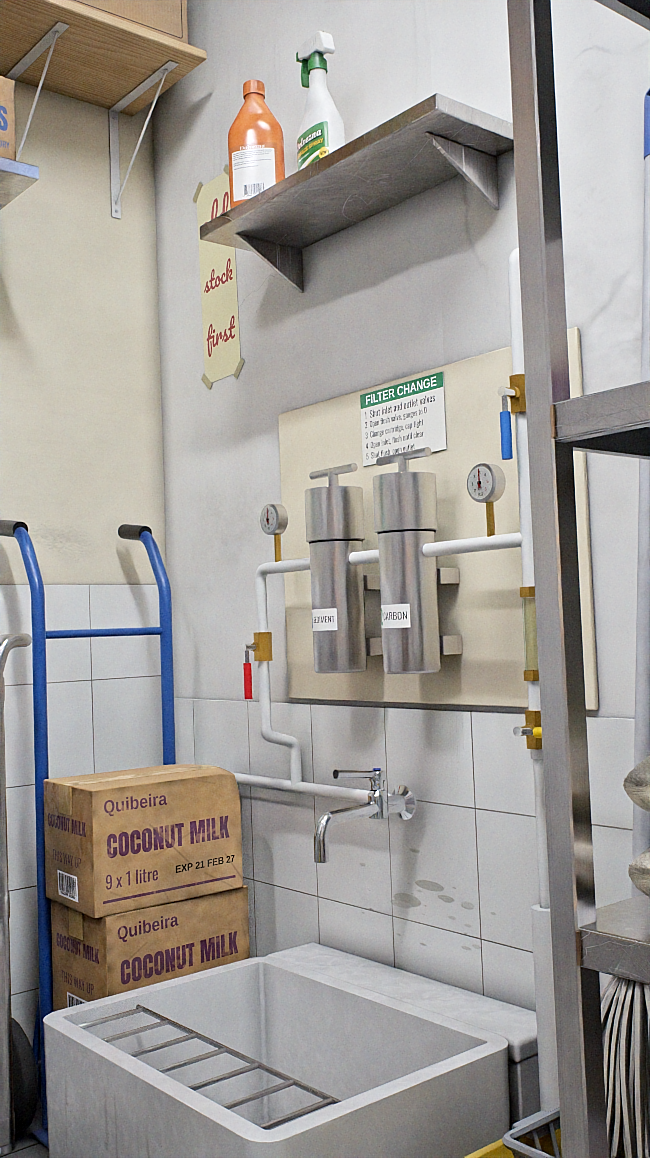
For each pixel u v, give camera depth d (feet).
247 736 7.082
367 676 6.151
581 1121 3.081
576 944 3.087
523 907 5.301
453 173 5.619
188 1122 4.310
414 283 5.918
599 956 3.040
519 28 3.260
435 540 5.738
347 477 6.286
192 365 7.631
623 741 4.859
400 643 5.359
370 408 6.122
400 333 6.003
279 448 6.789
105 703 7.496
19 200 7.340
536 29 3.232
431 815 5.786
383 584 5.441
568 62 5.122
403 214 5.985
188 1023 5.834
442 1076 4.520
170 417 7.856
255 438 7.051
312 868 6.562
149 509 7.835
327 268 6.489
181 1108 4.349
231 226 6.233
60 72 7.287
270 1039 6.087
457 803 5.640
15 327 7.265
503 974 5.399
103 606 7.531
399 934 5.975
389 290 6.072
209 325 7.457
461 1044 4.972
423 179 5.680
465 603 5.572
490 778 5.466
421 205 5.877
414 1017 5.209
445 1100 4.525
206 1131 4.210
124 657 7.611
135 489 7.772
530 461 3.226
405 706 5.969
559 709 3.142
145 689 7.701
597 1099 3.106
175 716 7.762
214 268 7.411
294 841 6.698
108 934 5.889
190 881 6.250
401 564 5.370
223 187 7.328
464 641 5.577
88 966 6.005
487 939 5.480
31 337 7.334
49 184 7.489
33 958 7.055
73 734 7.330
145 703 7.694
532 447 3.220
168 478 7.876
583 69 5.056
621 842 4.867
